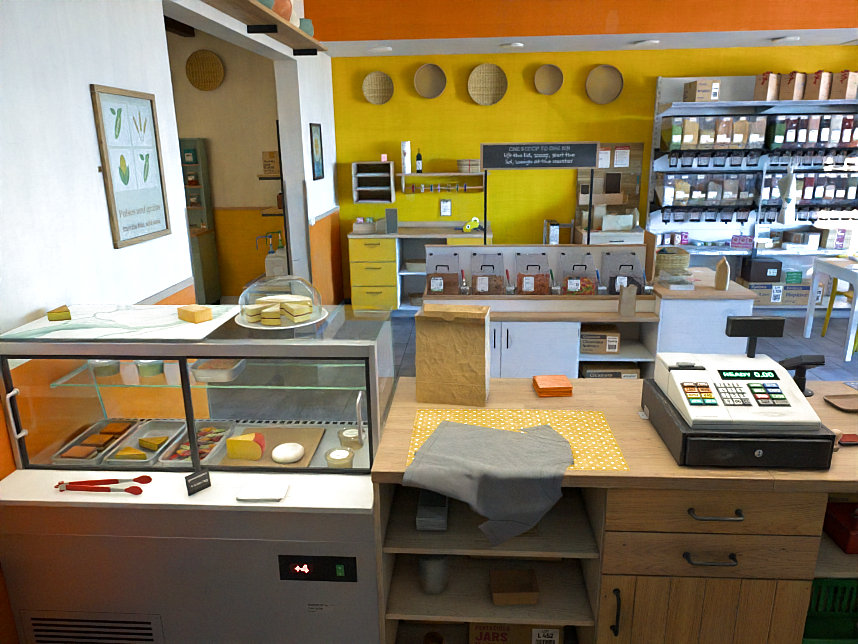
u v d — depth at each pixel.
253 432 2.340
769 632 1.816
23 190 2.052
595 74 6.410
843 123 5.881
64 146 2.258
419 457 1.791
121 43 2.624
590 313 4.110
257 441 2.115
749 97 6.318
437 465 1.754
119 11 2.608
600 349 4.196
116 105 2.572
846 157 6.415
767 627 1.812
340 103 6.647
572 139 6.598
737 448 1.701
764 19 5.269
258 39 4.310
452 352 2.118
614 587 1.808
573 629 2.233
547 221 6.638
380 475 1.742
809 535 1.729
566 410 2.109
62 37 2.245
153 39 2.888
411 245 6.999
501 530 1.762
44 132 2.152
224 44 6.558
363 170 6.813
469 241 6.356
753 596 1.787
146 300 2.819
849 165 6.430
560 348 4.088
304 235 5.668
